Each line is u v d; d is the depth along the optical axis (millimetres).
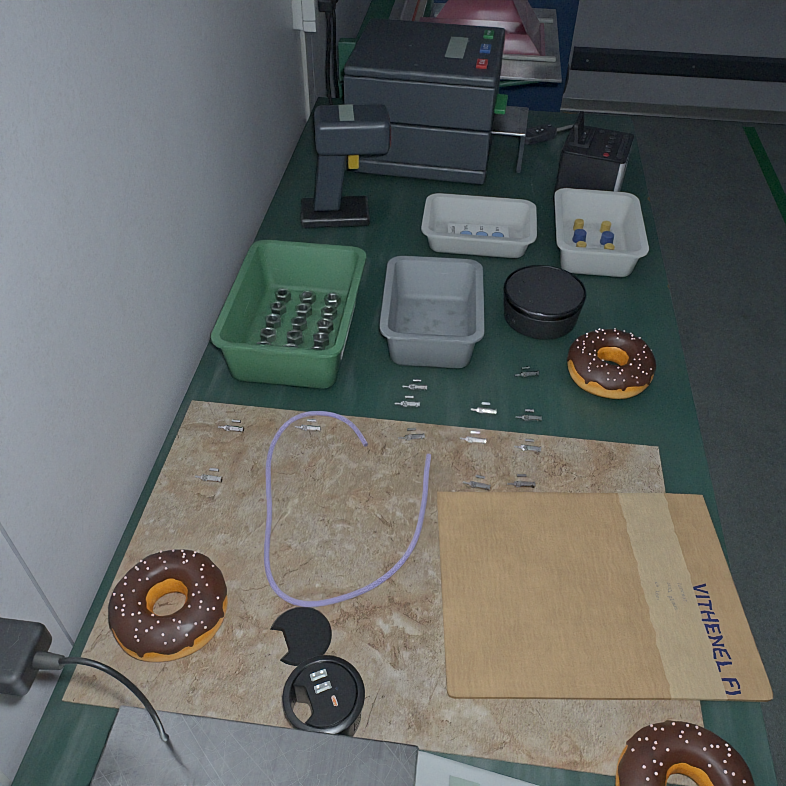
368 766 511
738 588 1620
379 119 1044
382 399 894
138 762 511
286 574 725
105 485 731
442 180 1239
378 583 714
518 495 788
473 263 986
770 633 1547
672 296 2331
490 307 1017
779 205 2707
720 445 1905
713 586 716
